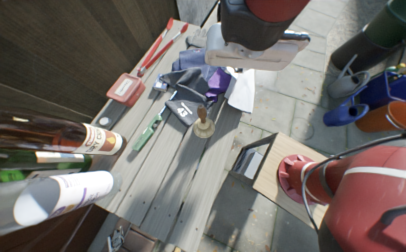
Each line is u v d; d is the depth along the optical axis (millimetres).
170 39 523
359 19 1727
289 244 851
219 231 876
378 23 1050
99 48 360
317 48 1521
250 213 914
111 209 306
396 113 1027
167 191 321
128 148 360
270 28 130
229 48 199
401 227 120
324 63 1435
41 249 457
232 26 145
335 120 1067
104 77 400
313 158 481
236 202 939
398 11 933
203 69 438
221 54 227
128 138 371
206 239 860
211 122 374
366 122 1078
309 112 1210
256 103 1245
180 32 514
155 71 462
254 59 209
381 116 976
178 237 287
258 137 1120
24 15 227
